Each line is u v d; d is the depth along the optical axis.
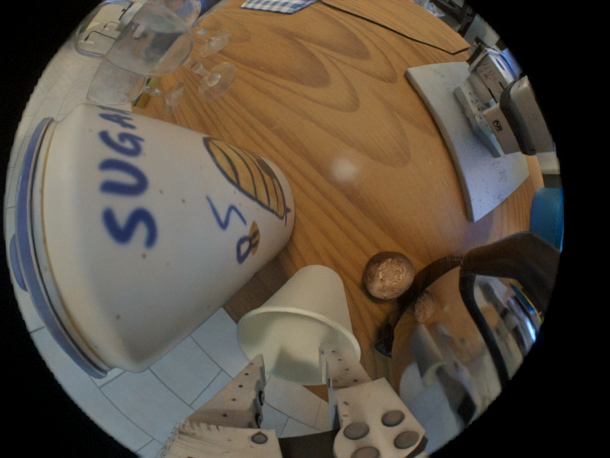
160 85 0.235
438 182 0.126
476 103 0.069
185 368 0.125
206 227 0.058
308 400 0.192
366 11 0.100
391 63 0.117
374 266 0.139
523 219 0.064
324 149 0.161
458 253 0.123
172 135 0.056
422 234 0.138
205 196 0.060
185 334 0.052
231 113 0.188
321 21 0.128
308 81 0.153
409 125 0.128
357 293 0.168
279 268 0.194
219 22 0.173
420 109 0.119
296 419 0.144
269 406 0.147
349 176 0.157
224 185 0.072
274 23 0.147
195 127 0.209
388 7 0.082
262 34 0.157
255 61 0.168
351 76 0.137
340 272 0.172
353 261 0.166
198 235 0.054
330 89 0.148
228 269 0.071
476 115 0.073
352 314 0.173
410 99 0.121
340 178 0.160
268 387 0.177
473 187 0.100
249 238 0.086
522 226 0.066
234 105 0.185
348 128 0.150
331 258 0.173
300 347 0.134
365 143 0.147
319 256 0.177
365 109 0.141
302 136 0.166
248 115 0.181
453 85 0.085
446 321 0.063
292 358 0.122
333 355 0.068
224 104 0.190
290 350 0.130
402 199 0.142
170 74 0.223
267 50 0.160
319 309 0.093
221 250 0.065
